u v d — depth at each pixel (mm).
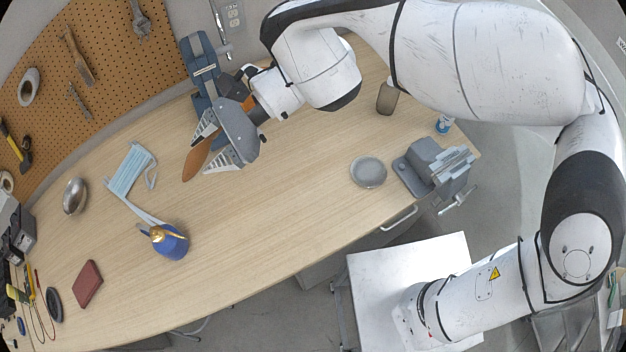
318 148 784
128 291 575
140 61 674
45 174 649
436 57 182
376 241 1138
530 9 111
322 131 812
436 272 713
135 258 622
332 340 1302
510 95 146
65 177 741
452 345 603
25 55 250
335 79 370
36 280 495
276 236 666
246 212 694
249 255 642
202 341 1270
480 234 1156
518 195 847
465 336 313
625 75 506
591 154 88
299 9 285
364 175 732
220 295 593
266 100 446
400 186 729
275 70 452
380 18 208
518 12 117
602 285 493
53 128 572
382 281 708
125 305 554
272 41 345
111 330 508
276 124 825
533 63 117
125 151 788
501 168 893
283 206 703
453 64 172
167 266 619
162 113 860
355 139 799
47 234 618
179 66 783
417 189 708
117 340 496
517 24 118
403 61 213
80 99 602
